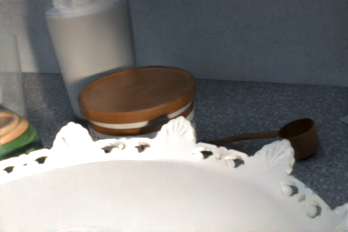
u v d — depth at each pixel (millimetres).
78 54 475
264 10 545
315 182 385
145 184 303
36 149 395
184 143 327
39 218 283
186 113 393
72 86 498
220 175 301
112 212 281
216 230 256
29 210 291
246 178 293
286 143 292
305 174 397
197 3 573
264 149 298
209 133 479
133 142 338
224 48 585
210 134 477
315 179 388
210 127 489
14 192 311
